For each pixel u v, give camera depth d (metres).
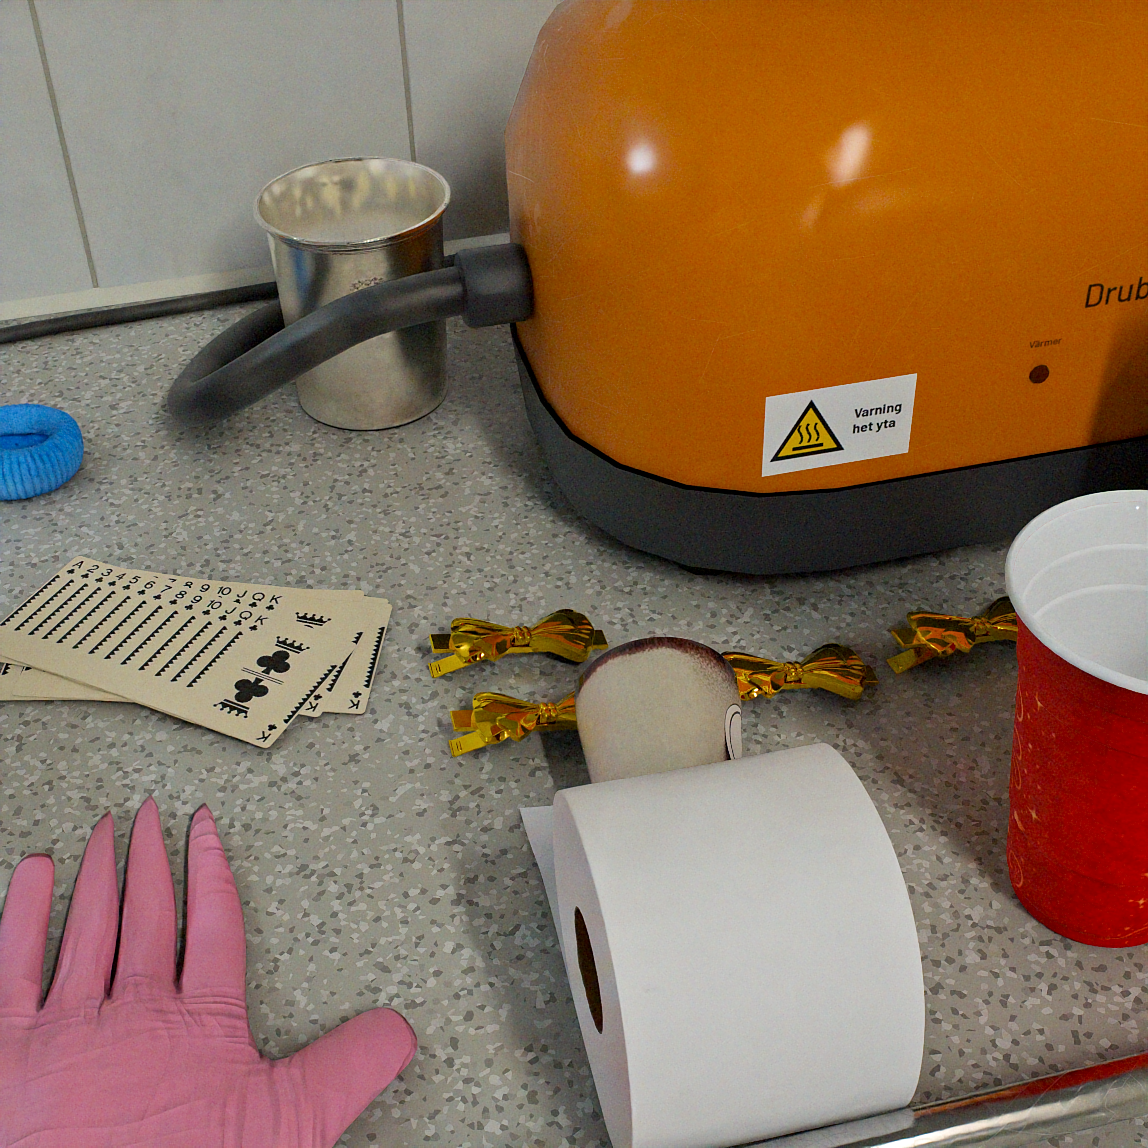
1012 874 0.468
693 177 0.499
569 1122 0.420
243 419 0.681
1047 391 0.543
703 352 0.518
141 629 0.568
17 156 0.714
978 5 0.513
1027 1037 0.436
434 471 0.648
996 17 0.508
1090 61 0.505
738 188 0.495
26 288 0.751
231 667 0.553
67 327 0.738
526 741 0.528
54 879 0.488
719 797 0.393
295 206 0.666
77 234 0.741
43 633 0.568
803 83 0.495
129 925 0.462
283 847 0.496
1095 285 0.521
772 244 0.497
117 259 0.753
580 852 0.387
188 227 0.752
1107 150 0.504
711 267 0.503
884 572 0.591
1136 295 0.527
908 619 0.551
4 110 0.701
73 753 0.530
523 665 0.557
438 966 0.459
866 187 0.492
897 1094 0.389
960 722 0.530
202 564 0.605
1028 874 0.457
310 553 0.609
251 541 0.615
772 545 0.559
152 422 0.681
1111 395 0.550
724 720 0.477
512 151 0.581
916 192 0.496
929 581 0.586
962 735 0.525
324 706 0.540
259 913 0.476
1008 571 0.414
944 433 0.543
